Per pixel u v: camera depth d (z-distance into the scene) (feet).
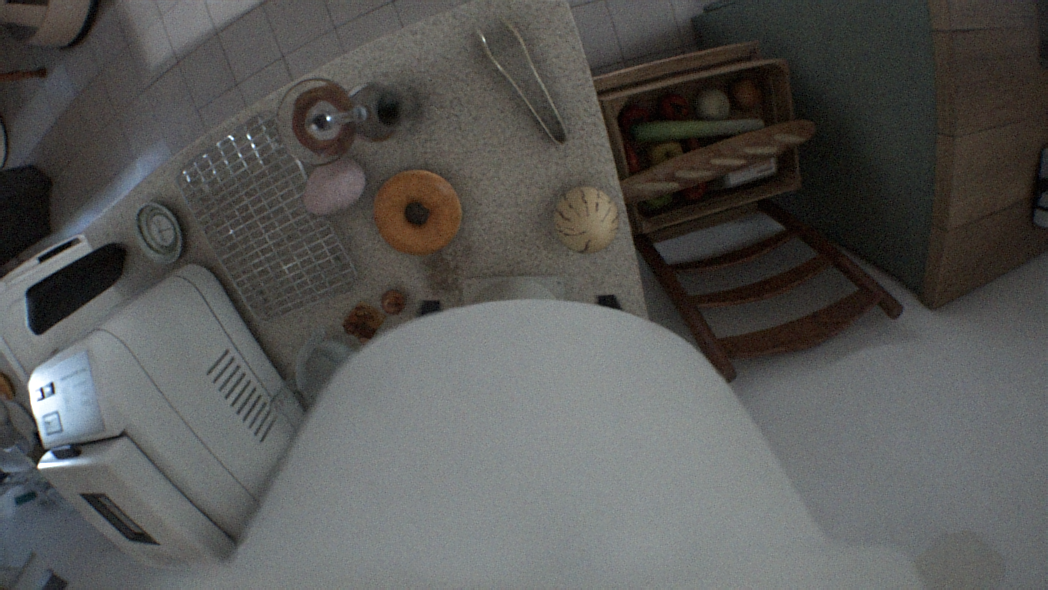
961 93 1.066
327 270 1.712
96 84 3.606
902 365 1.474
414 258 1.680
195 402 1.378
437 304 0.305
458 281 1.724
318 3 3.419
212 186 1.533
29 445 2.847
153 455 1.128
